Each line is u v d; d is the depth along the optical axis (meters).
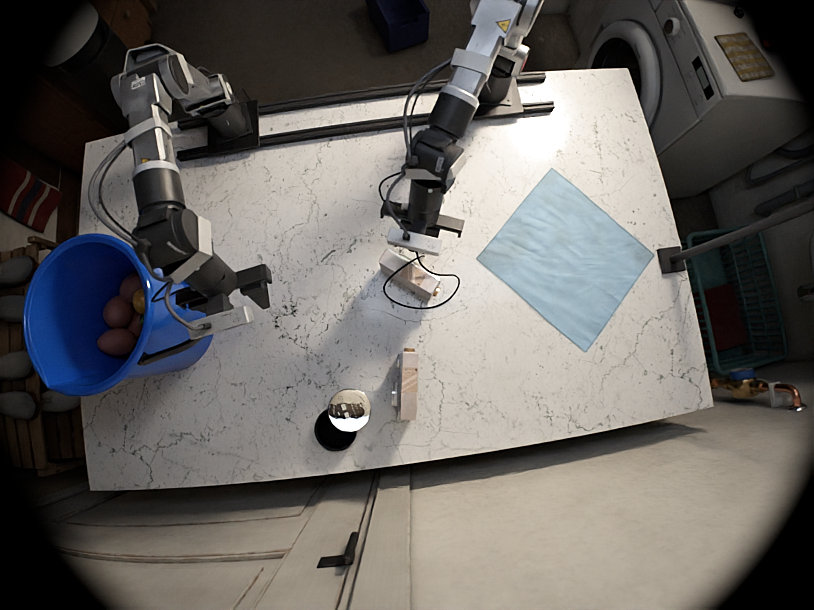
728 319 1.539
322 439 0.793
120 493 1.015
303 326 0.835
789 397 0.897
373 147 0.900
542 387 0.817
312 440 0.799
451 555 0.524
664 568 0.391
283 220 0.872
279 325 0.835
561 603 0.377
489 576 0.456
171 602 0.455
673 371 0.822
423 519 0.662
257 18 1.838
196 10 1.852
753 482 0.525
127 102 0.459
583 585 0.400
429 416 0.807
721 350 1.518
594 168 0.895
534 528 0.563
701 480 0.591
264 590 0.484
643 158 0.900
